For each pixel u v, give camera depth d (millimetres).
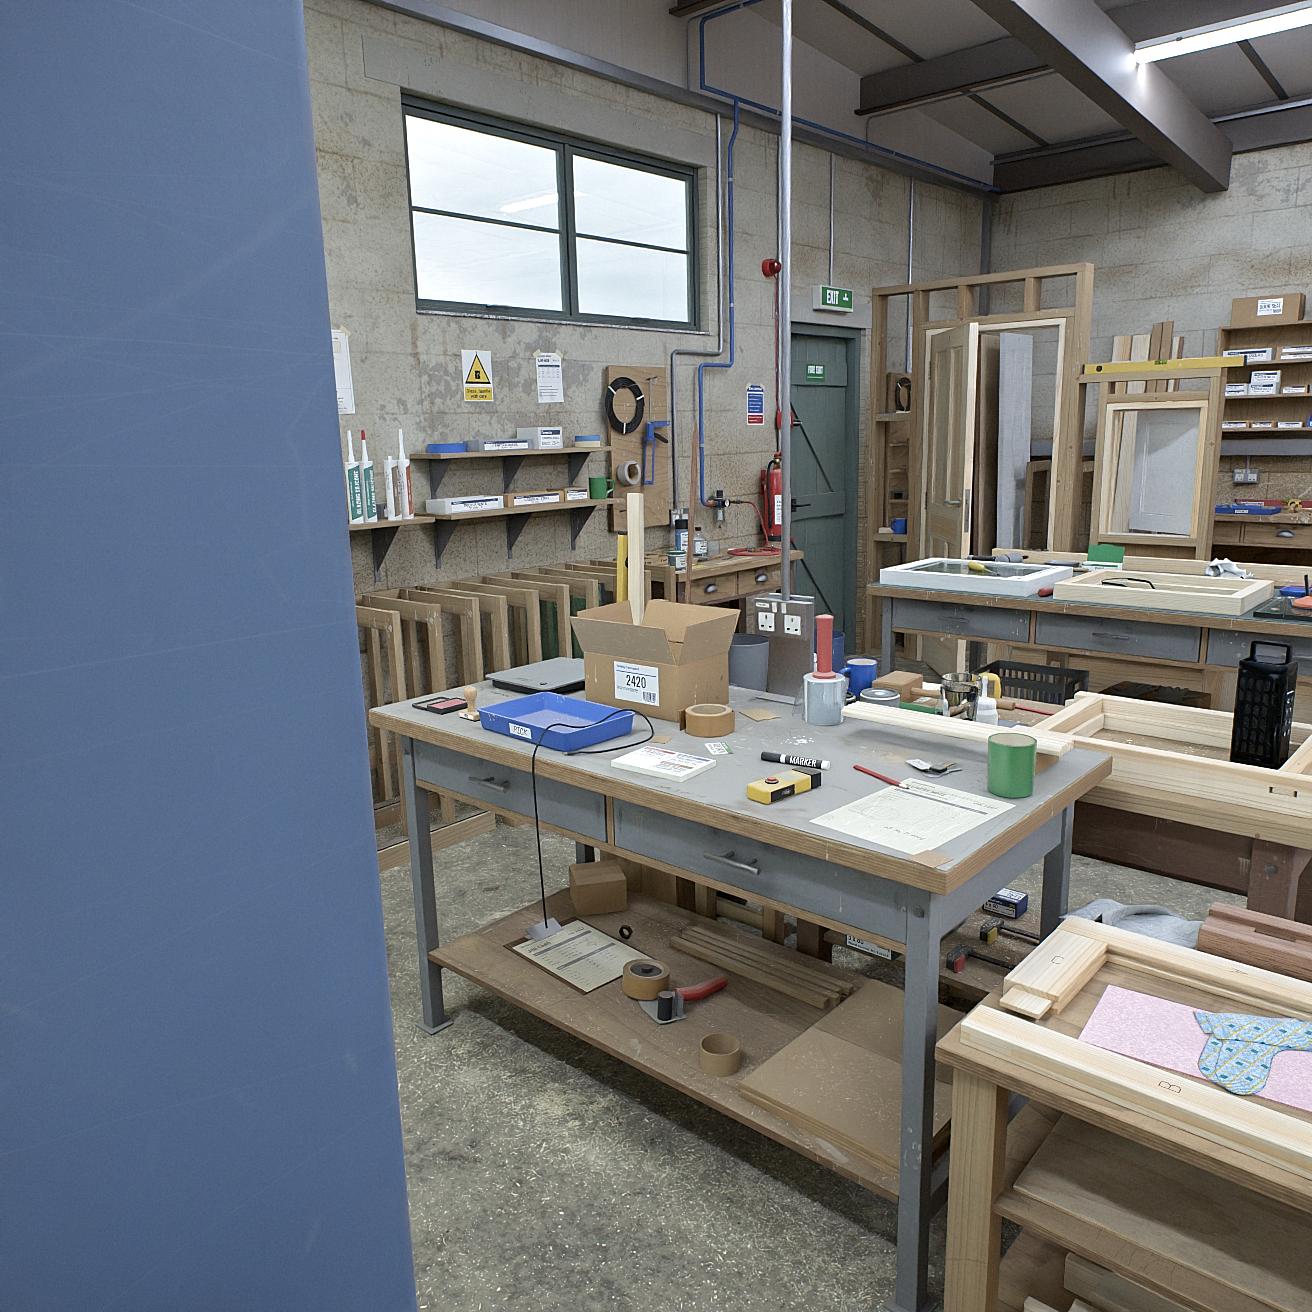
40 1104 122
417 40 3877
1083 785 1920
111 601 121
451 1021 2694
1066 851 2044
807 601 2419
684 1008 2335
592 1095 2390
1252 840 1942
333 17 3624
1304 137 6112
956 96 5719
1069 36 4444
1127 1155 1585
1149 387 6908
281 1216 149
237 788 136
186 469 126
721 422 5486
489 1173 2147
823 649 2263
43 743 117
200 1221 139
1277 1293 1330
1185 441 5524
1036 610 3719
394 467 3761
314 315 135
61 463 115
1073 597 3673
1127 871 3493
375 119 3791
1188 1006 1567
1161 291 6828
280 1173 148
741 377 5564
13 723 115
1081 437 5819
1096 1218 1462
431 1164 2178
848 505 6655
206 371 126
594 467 4835
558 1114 2327
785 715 2358
